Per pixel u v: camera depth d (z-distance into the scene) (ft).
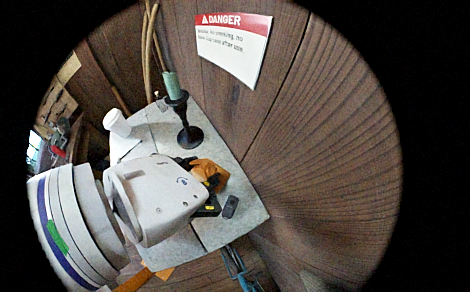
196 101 1.413
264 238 1.676
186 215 0.352
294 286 1.048
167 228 0.289
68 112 1.014
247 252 3.354
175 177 0.426
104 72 1.243
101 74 1.169
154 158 0.464
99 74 1.117
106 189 0.276
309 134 0.329
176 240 0.992
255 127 0.640
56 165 1.109
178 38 0.620
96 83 1.361
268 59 0.270
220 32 0.292
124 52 1.188
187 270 3.160
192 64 0.820
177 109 0.773
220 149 1.235
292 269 0.963
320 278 0.406
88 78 0.985
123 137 1.272
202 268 3.198
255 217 1.052
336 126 0.204
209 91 0.900
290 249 0.870
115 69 1.482
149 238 0.242
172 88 0.597
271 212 0.997
